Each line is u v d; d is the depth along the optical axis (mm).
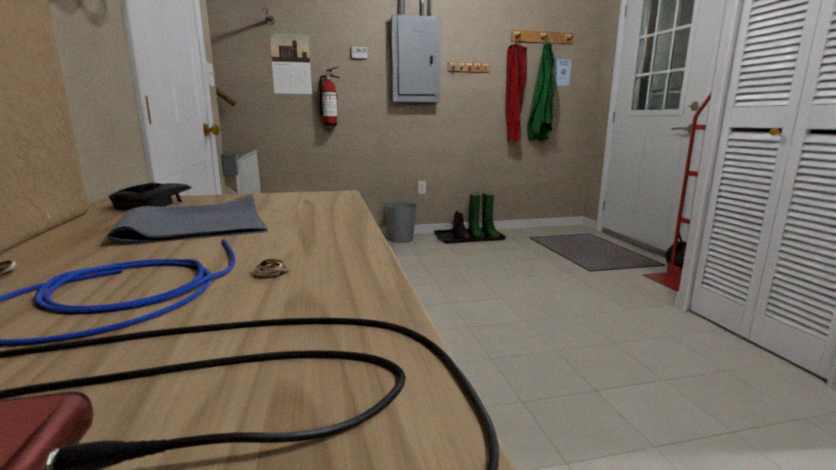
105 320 256
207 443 147
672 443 1398
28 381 197
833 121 1649
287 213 548
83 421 156
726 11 2027
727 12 2022
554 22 3744
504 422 1490
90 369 206
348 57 3439
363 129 3603
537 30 3728
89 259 367
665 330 2148
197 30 2099
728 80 2060
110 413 176
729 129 2070
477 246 3556
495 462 147
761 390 1673
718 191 2146
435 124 3729
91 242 417
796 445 1390
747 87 1986
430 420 172
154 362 212
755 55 1929
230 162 2483
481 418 171
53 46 483
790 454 1353
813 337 1759
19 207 408
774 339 1914
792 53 1792
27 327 247
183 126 1812
